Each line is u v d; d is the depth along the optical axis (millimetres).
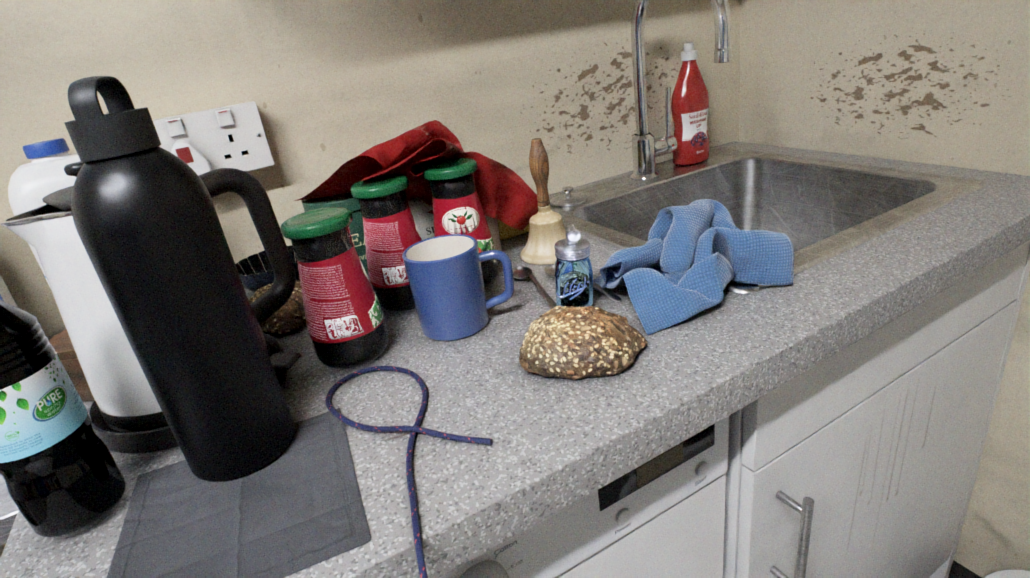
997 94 826
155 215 357
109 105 377
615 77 1063
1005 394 945
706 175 1084
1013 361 919
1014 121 818
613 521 547
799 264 639
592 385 489
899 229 698
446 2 871
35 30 649
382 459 438
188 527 397
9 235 693
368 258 657
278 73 788
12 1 631
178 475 452
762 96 1183
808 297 575
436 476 413
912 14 891
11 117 661
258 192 568
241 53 759
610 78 1058
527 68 970
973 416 907
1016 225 672
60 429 380
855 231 705
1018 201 726
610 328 506
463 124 944
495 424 459
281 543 372
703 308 559
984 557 1062
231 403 415
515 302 661
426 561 368
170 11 707
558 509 416
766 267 595
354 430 477
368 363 578
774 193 1087
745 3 1148
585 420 447
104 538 398
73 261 440
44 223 432
